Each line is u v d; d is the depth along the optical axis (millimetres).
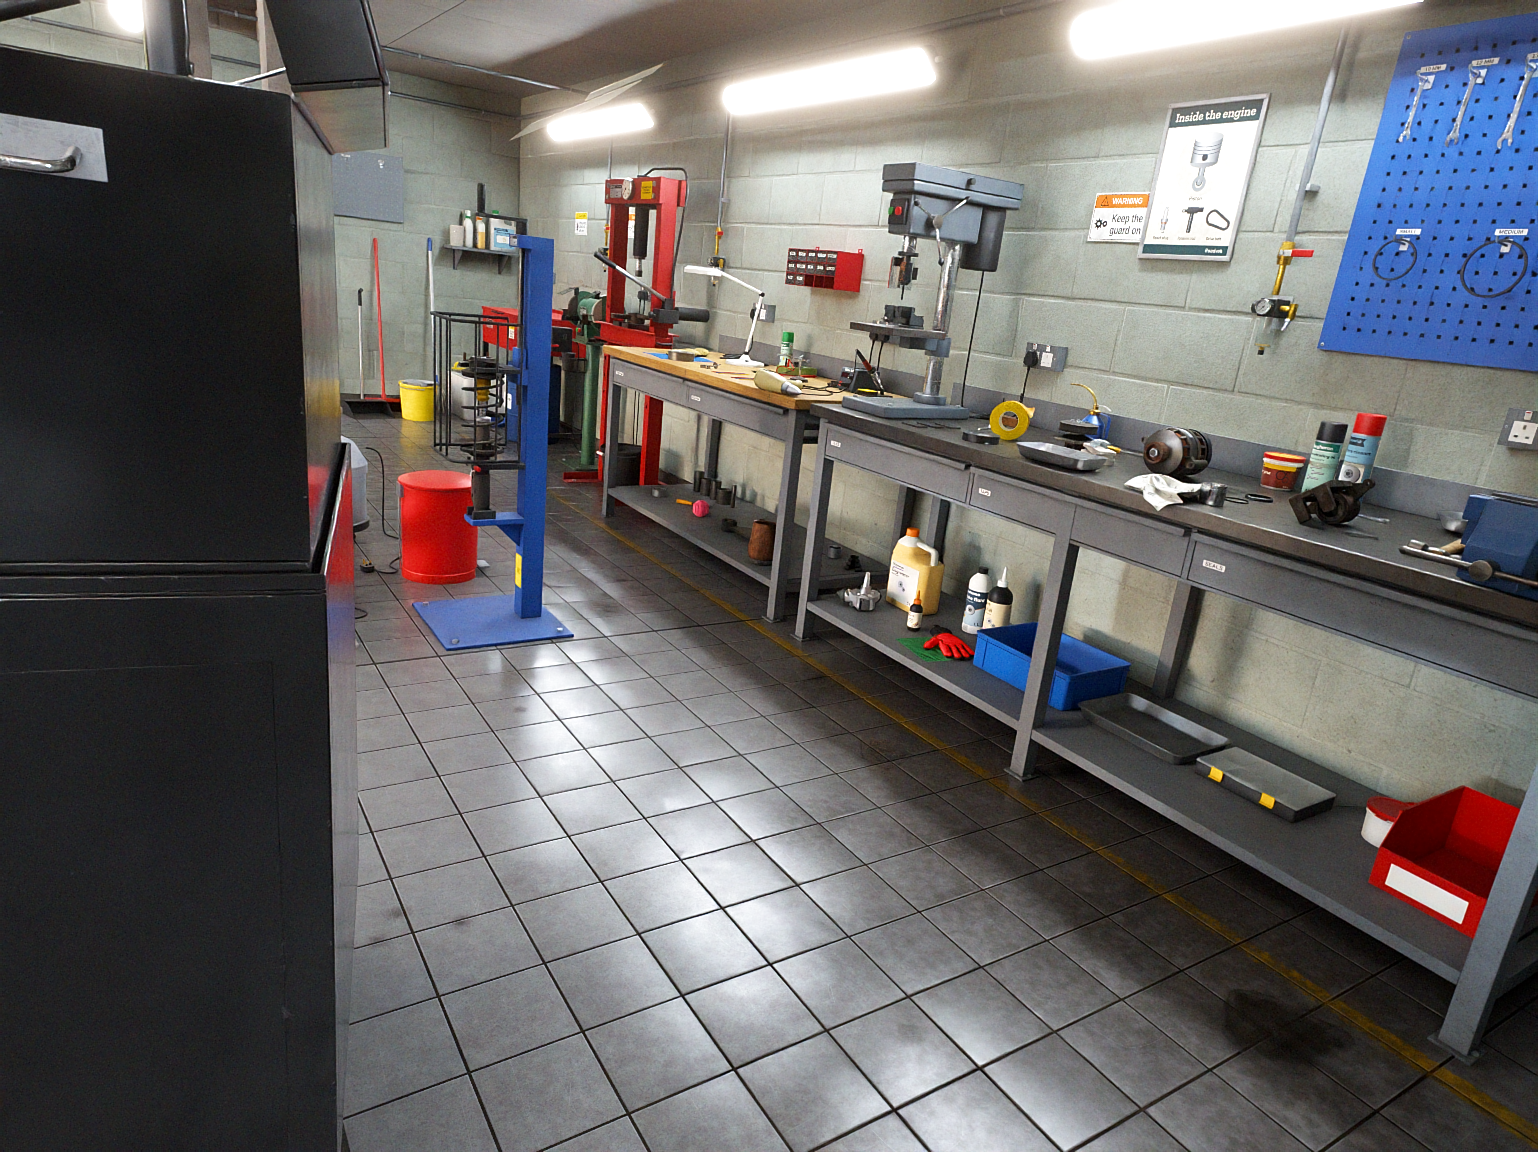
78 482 867
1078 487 2525
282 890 1037
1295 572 2102
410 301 7641
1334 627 2043
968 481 2902
